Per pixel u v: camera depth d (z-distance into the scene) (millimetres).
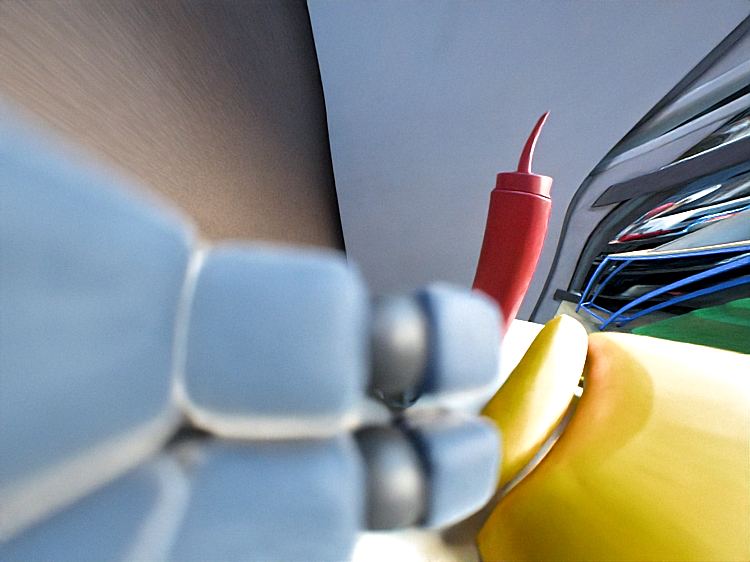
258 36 202
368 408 137
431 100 214
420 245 430
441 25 183
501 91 184
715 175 1280
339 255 581
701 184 1300
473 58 182
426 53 193
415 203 373
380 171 358
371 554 59
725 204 1220
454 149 265
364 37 210
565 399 55
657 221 1329
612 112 171
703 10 155
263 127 220
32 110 122
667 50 160
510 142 207
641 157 178
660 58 161
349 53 223
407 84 213
